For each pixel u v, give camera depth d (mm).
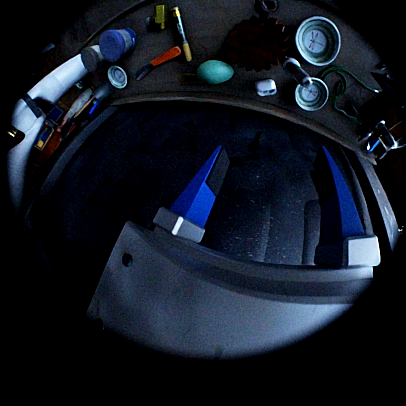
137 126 305
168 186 192
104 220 134
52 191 121
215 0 62
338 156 250
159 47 165
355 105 117
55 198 119
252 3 57
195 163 224
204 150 245
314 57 97
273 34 82
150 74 243
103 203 155
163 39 146
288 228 144
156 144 255
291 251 117
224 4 68
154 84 278
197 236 61
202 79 200
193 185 68
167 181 198
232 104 267
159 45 160
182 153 239
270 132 294
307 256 101
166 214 54
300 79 90
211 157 81
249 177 207
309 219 144
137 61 197
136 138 270
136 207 160
